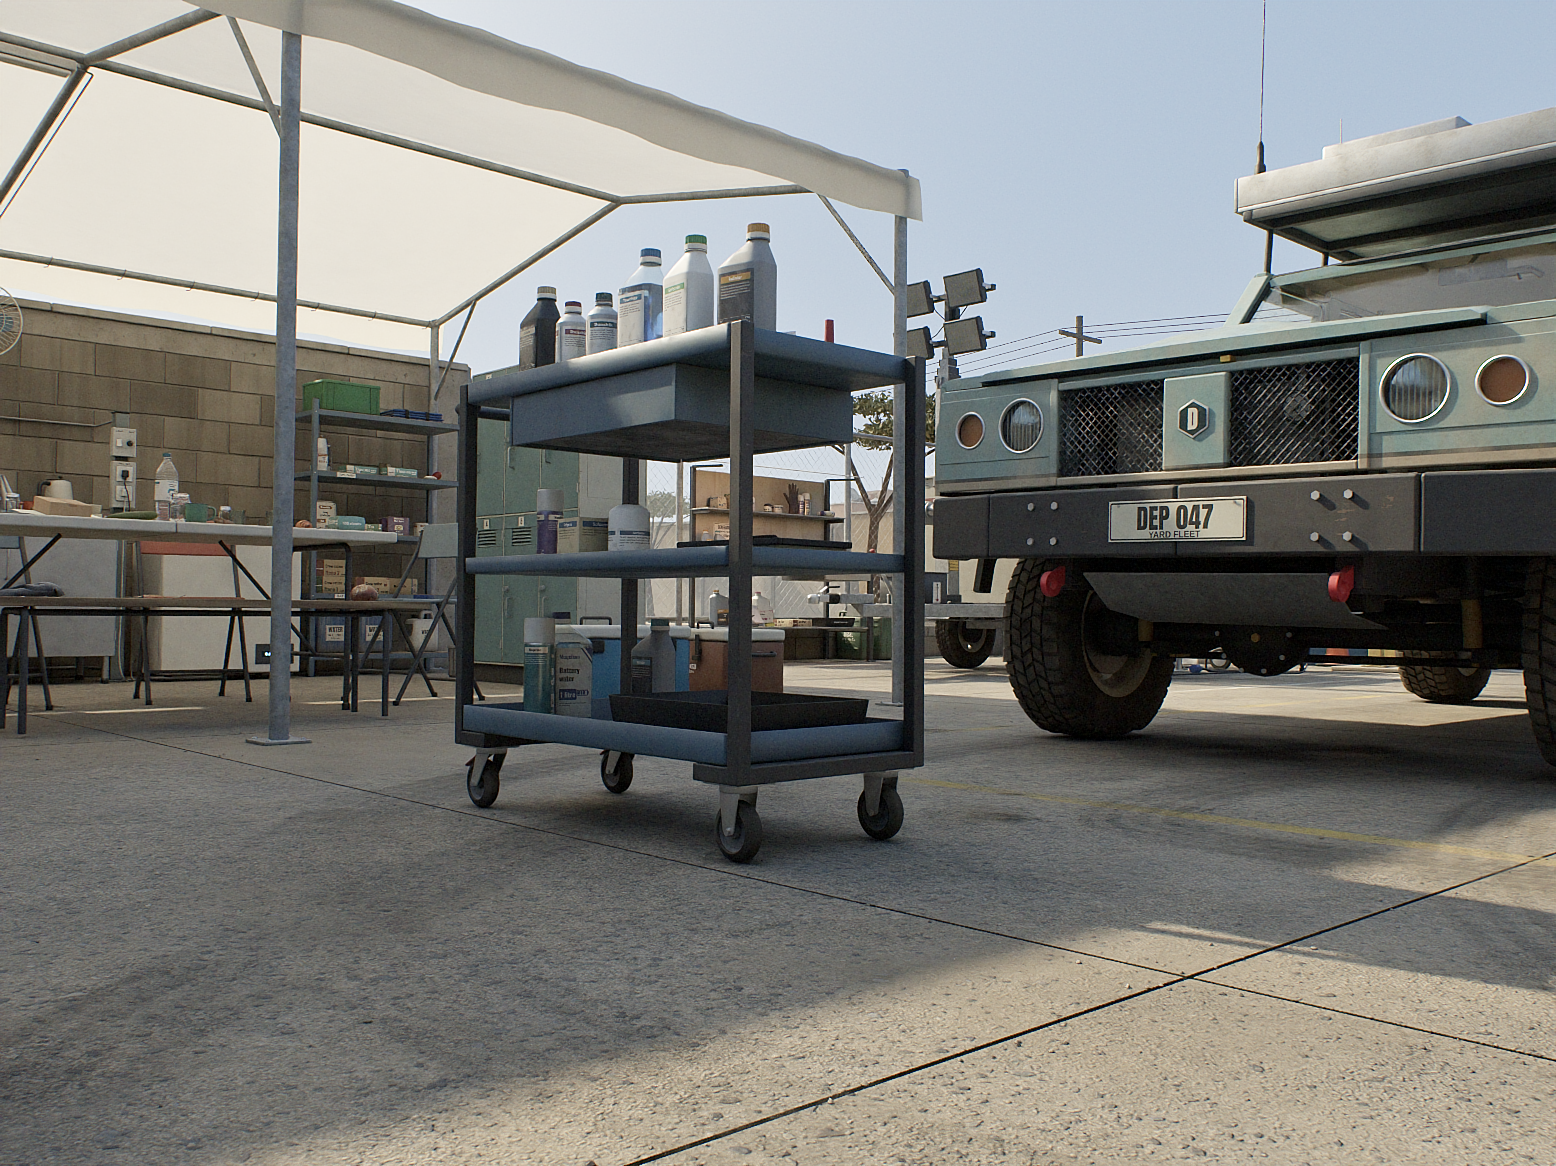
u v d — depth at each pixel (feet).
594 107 16.421
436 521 31.346
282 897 6.399
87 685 23.532
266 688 23.085
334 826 8.500
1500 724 17.458
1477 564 11.738
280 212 13.876
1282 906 6.383
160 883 6.700
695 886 6.735
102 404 26.461
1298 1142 3.518
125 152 22.125
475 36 15.339
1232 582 11.633
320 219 24.861
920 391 8.206
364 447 30.165
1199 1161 3.390
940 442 13.896
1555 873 7.267
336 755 12.620
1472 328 10.106
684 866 7.262
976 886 6.792
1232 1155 3.430
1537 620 10.762
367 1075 3.966
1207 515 11.317
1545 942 5.715
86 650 23.875
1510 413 9.880
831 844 7.990
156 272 26.806
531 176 24.332
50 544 16.766
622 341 8.393
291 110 13.900
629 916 6.061
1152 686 15.398
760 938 5.672
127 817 8.795
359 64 17.493
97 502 26.367
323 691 22.378
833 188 19.204
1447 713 19.391
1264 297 17.592
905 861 7.461
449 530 20.761
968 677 29.207
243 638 20.121
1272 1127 3.620
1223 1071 4.062
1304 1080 3.989
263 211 24.318
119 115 21.063
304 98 20.127
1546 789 10.843
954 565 30.265
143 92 20.521
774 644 20.328
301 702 19.711
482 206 25.468
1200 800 10.028
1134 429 12.567
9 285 25.235
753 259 7.602
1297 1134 3.573
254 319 28.353
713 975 5.088
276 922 5.889
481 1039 4.307
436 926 5.839
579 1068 4.042
